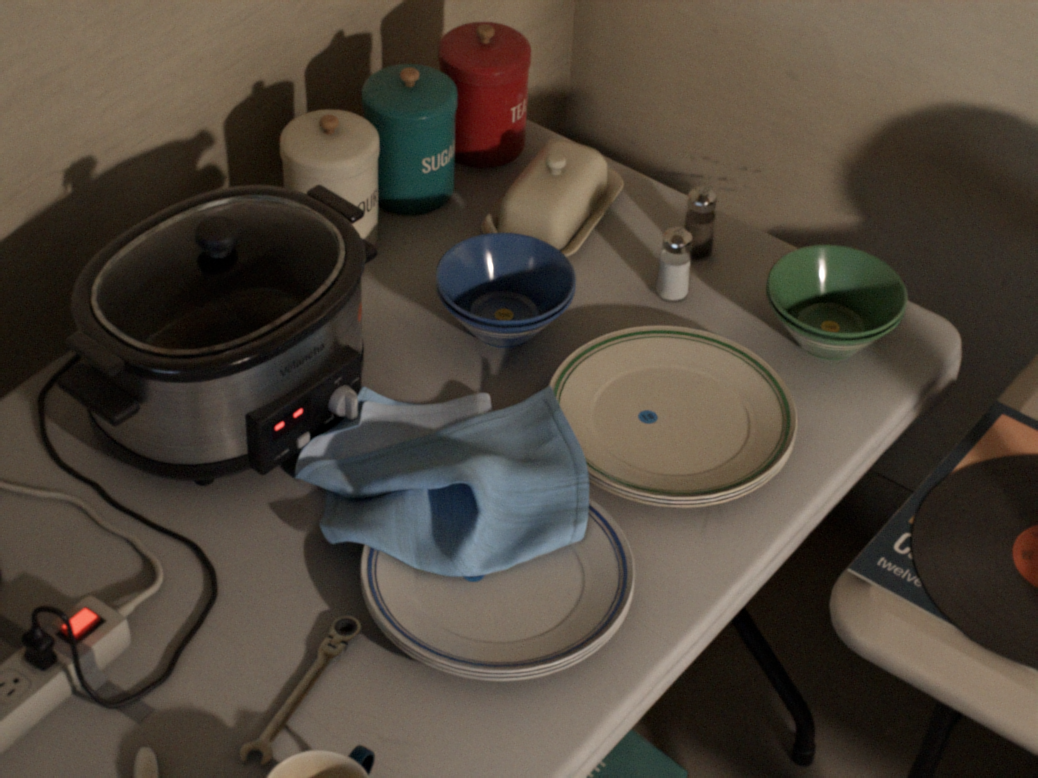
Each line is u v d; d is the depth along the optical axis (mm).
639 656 2005
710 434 2212
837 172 2844
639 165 3066
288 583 2054
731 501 2163
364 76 2630
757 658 2763
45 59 2147
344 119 2378
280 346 2062
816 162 2857
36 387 2244
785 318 2287
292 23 2461
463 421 2217
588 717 1948
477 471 2086
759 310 2389
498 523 2093
